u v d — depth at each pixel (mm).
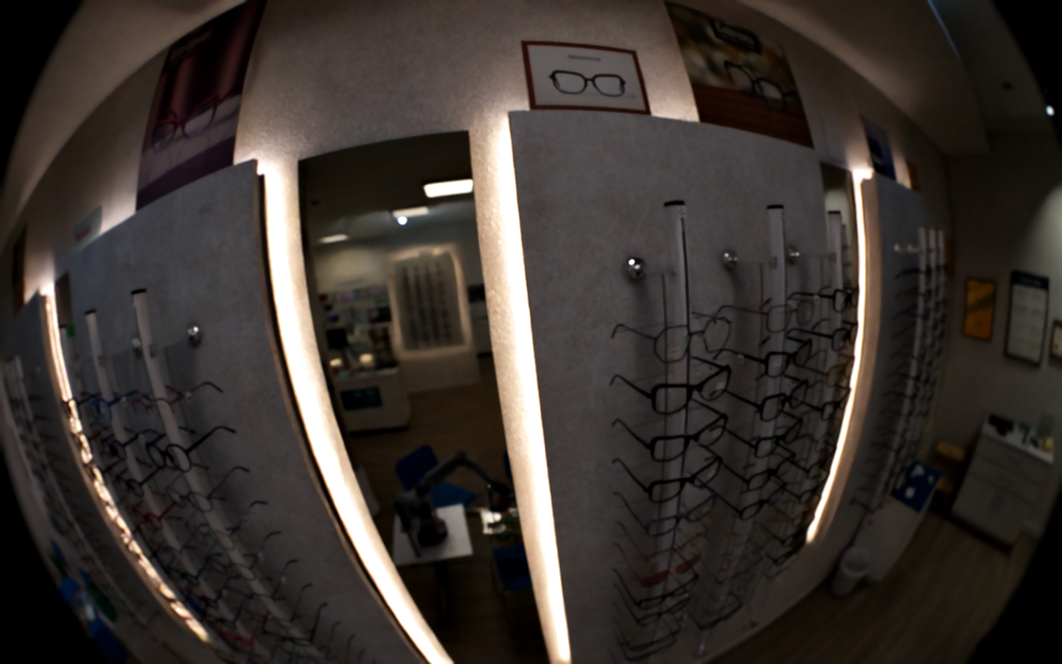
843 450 996
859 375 939
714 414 650
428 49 511
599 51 507
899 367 854
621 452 610
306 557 505
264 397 456
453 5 501
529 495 683
